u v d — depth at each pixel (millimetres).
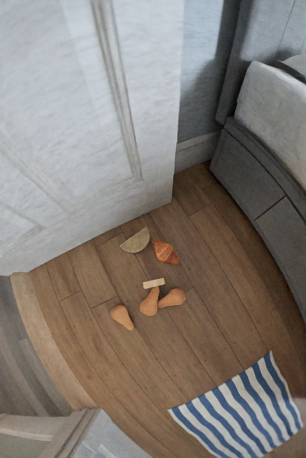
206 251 656
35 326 549
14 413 301
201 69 319
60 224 468
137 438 338
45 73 118
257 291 587
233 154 533
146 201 614
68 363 499
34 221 385
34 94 136
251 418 340
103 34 103
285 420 278
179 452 283
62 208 413
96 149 304
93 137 273
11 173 222
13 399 353
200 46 240
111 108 240
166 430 362
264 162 420
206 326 555
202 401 423
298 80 215
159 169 468
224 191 747
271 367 446
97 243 684
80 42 102
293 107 212
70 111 198
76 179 351
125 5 66
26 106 144
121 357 520
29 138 195
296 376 399
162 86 222
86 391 449
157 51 152
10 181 235
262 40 169
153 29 112
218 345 523
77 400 420
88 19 75
